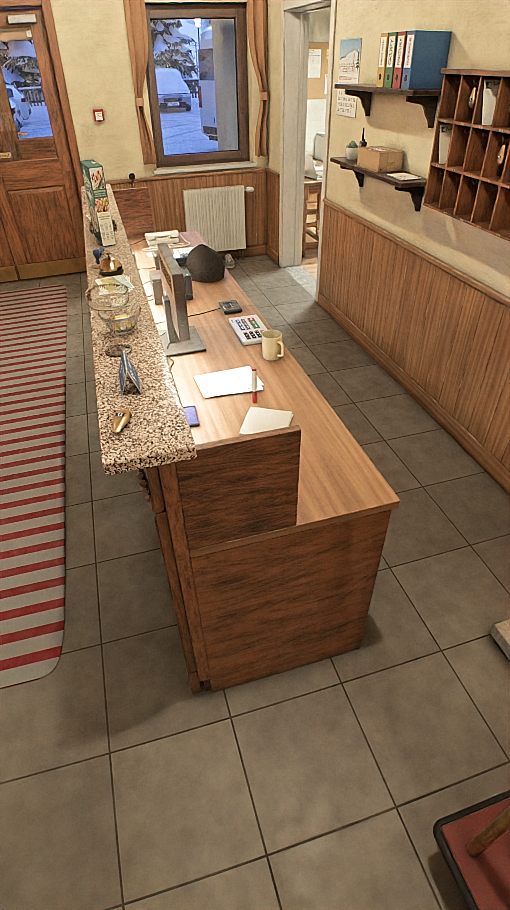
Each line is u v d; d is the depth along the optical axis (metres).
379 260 3.156
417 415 2.951
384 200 2.987
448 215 2.252
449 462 2.611
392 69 2.324
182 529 1.157
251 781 1.474
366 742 1.554
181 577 1.262
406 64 2.215
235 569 1.306
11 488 2.510
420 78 2.229
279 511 1.215
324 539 1.337
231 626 1.468
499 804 1.239
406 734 1.569
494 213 1.983
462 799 1.419
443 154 2.246
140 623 1.905
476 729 1.573
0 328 4.024
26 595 2.005
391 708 1.635
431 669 1.737
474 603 1.942
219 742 1.564
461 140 2.137
